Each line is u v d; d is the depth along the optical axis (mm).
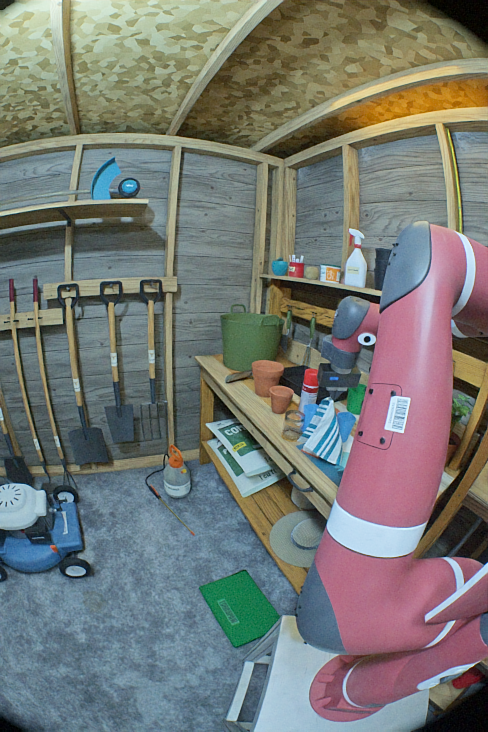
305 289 1523
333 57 444
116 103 859
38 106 657
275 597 977
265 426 1006
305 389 1024
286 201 1611
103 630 699
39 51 263
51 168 1099
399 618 131
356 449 218
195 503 1630
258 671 569
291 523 1228
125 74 618
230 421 1832
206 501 1654
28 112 671
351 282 1105
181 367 1879
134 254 1512
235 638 735
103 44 369
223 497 1698
